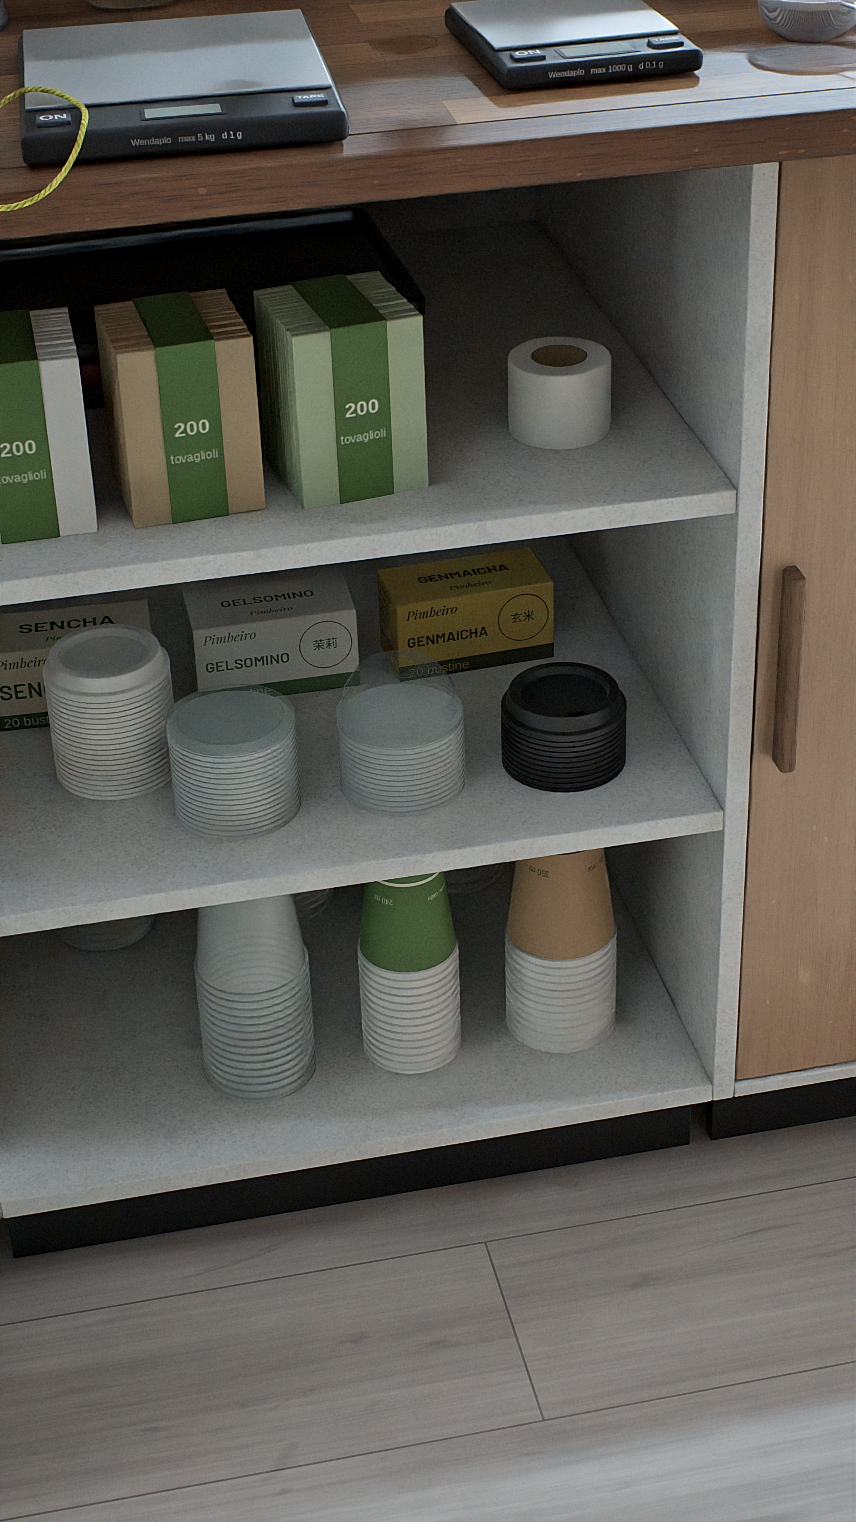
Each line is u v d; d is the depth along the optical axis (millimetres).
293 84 1393
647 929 2001
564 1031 1886
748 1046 1848
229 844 1703
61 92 1378
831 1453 1676
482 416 1695
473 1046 1907
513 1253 1857
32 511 1539
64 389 1500
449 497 1585
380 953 1827
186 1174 1792
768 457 1575
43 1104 1862
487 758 1790
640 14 1516
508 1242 1868
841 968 1826
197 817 1705
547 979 1861
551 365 1666
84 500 1543
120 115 1362
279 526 1556
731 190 1506
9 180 1334
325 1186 1897
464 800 1742
